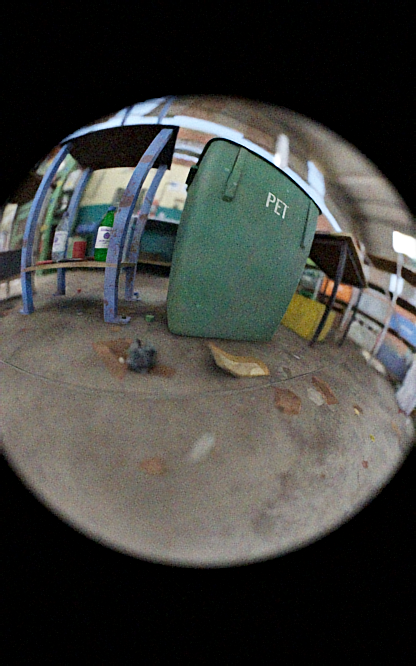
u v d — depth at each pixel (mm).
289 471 104
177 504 61
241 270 364
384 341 1504
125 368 239
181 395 229
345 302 1142
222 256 329
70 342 234
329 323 857
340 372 455
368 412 188
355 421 171
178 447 138
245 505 63
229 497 76
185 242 298
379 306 662
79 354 218
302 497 51
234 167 173
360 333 954
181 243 310
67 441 72
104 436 112
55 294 430
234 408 223
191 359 332
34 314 240
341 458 89
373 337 761
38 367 127
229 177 198
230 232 296
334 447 122
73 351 216
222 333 465
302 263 399
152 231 1846
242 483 96
